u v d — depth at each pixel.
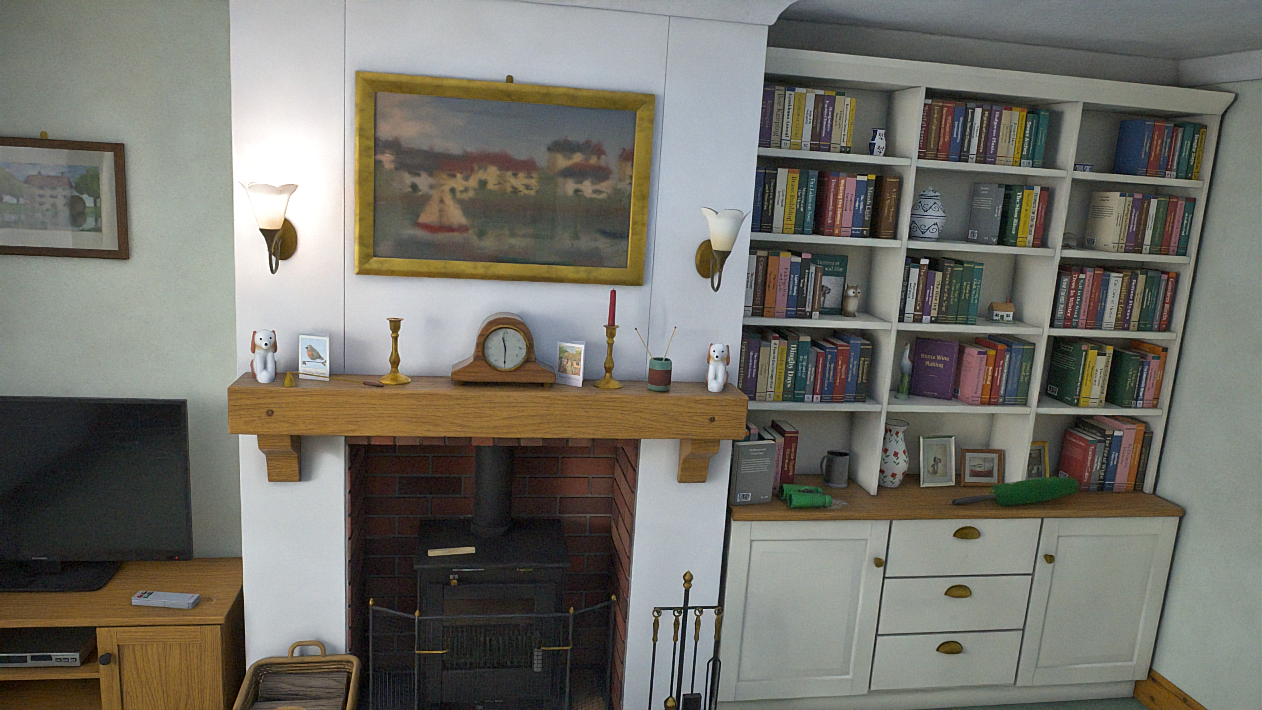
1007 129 2.949
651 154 2.582
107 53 2.657
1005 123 2.944
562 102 2.512
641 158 2.580
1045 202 3.034
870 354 3.041
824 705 3.149
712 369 2.648
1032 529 3.090
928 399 3.183
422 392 2.439
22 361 2.792
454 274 2.552
